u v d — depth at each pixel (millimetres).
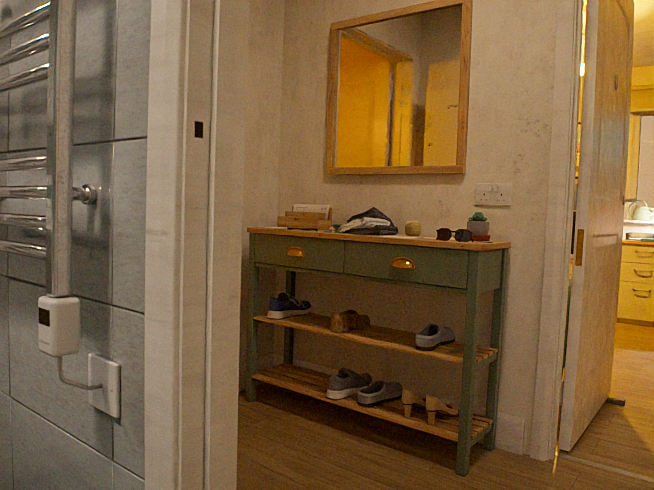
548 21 1917
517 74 1995
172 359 704
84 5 843
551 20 1911
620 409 2515
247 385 2477
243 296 2616
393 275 1980
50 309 733
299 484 1745
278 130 2732
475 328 1799
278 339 2792
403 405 2166
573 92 1881
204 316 733
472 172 2118
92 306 849
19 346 1031
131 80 763
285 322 2345
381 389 2159
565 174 1892
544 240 1955
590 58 1933
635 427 2295
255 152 2613
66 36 726
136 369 776
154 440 727
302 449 2005
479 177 2101
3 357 1085
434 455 1991
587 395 2212
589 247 2017
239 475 1788
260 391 2625
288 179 2716
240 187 771
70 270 757
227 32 715
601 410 2498
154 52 700
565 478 1830
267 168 2688
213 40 710
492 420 2024
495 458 1977
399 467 1888
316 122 2594
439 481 1794
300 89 2650
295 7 2655
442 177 2198
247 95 2543
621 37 2322
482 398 2119
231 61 724
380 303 2401
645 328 4433
